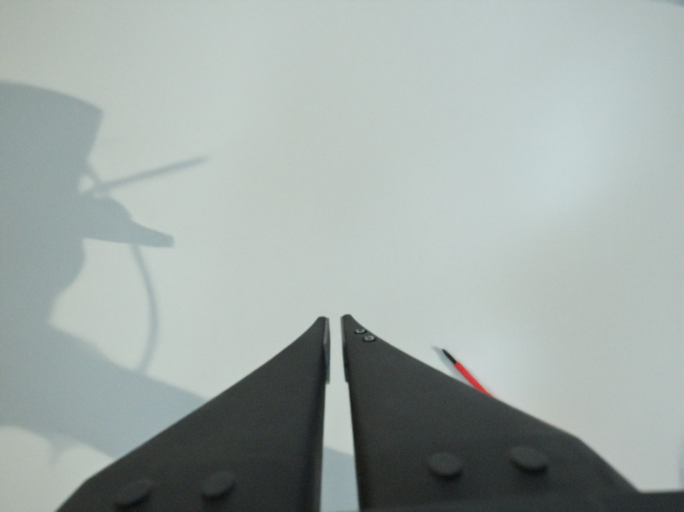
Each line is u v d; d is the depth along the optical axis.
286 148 0.278
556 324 0.234
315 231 0.275
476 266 0.246
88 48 0.324
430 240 0.253
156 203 0.313
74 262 0.340
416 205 0.254
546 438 0.053
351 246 0.268
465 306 0.249
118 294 0.328
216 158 0.295
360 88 0.261
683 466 0.220
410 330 0.259
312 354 0.099
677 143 0.214
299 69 0.273
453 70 0.244
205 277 0.303
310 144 0.273
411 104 0.252
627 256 0.222
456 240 0.248
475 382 0.241
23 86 0.346
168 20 0.301
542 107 0.231
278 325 0.287
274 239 0.285
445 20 0.244
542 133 0.232
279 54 0.276
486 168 0.241
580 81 0.225
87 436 0.345
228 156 0.292
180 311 0.311
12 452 0.372
